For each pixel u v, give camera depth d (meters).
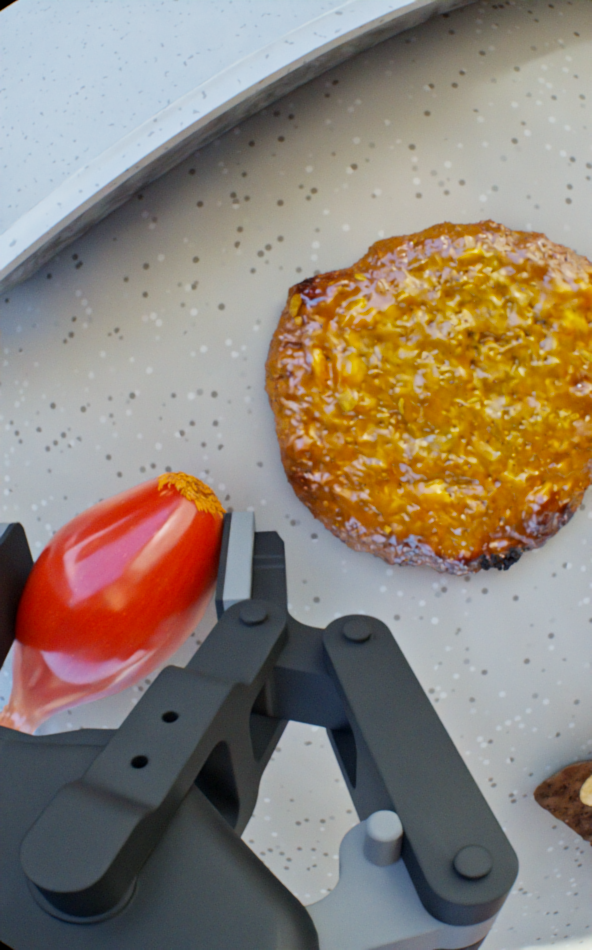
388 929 0.067
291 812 0.183
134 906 0.065
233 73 0.116
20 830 0.074
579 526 0.162
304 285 0.152
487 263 0.145
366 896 0.072
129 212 0.161
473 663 0.170
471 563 0.156
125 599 0.134
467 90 0.148
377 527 0.156
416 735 0.089
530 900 0.181
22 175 0.157
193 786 0.086
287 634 0.116
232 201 0.158
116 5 0.146
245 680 0.101
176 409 0.168
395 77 0.149
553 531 0.155
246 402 0.166
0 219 0.159
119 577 0.134
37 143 0.155
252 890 0.068
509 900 0.182
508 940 0.185
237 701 0.095
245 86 0.116
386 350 0.149
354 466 0.155
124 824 0.068
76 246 0.164
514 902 0.182
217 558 0.149
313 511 0.162
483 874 0.066
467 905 0.063
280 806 0.183
